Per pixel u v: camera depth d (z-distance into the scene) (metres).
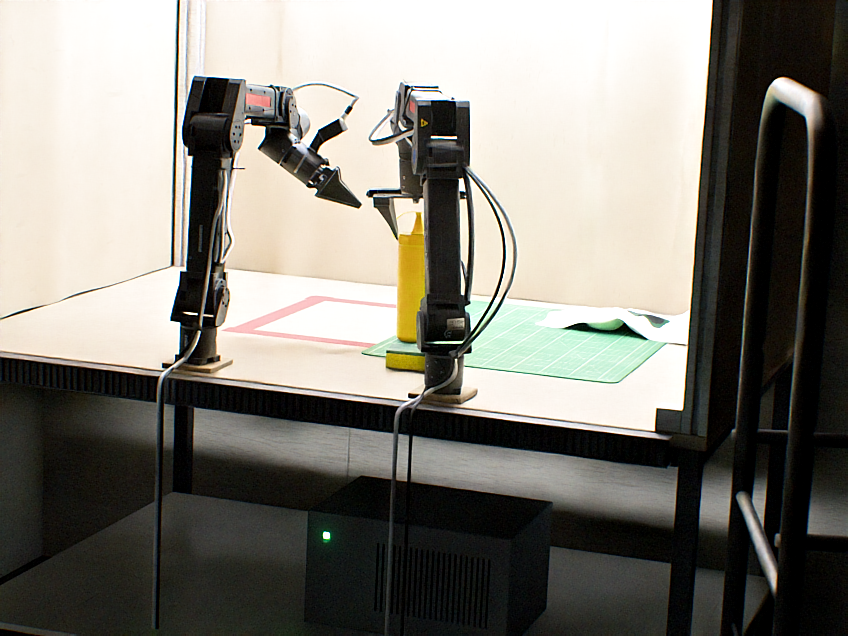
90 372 3.207
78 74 3.738
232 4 4.099
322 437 4.261
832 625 3.969
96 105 3.818
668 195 3.873
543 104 3.926
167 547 3.882
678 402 3.144
